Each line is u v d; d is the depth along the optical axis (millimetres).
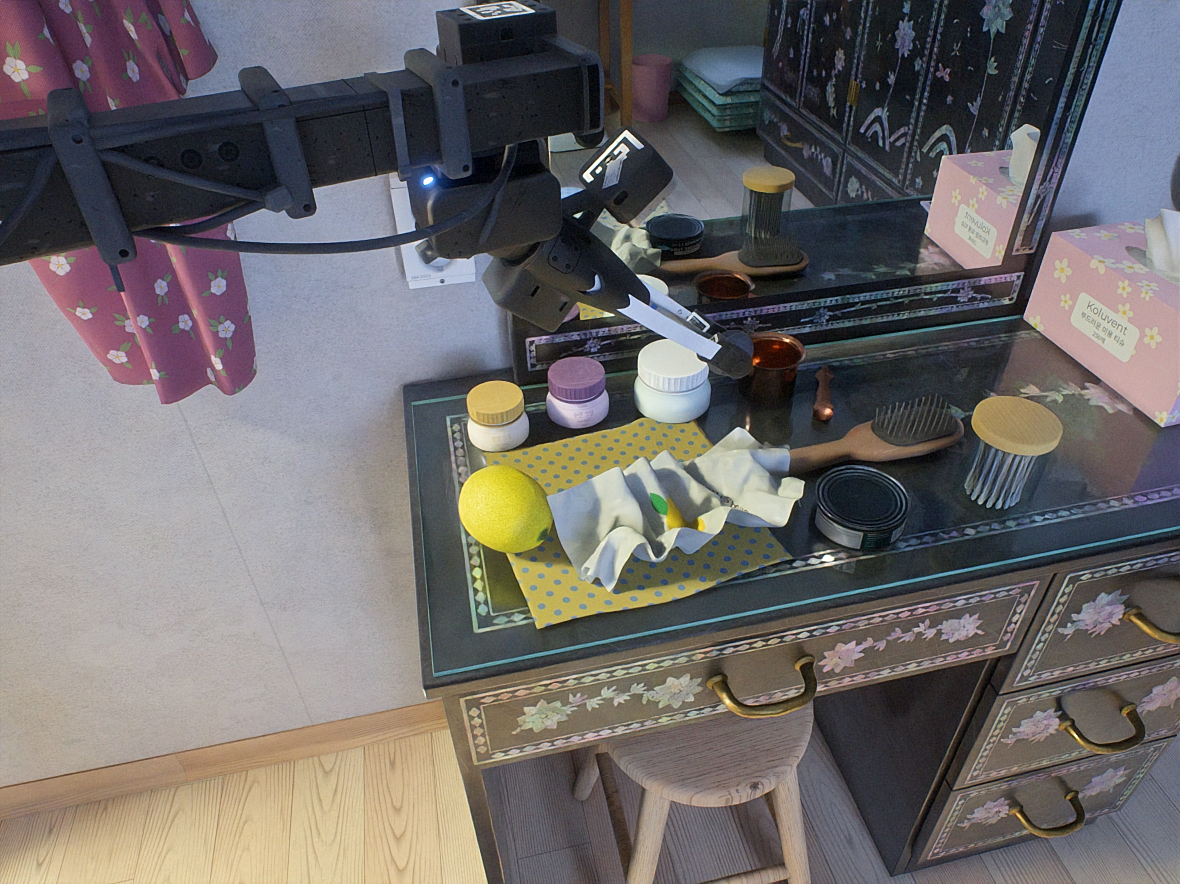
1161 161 1039
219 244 322
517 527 711
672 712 768
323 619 1205
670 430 890
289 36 743
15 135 291
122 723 1245
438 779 1340
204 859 1245
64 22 669
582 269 526
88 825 1289
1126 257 933
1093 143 1001
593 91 401
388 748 1384
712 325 645
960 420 875
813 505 772
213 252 791
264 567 1119
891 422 837
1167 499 802
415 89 354
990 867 1216
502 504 712
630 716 756
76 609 1091
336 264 883
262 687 1266
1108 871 1208
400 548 1153
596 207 528
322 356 945
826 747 1371
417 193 436
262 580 1133
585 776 1244
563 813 1292
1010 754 992
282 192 335
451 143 366
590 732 758
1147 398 894
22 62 628
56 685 1167
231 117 314
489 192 362
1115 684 940
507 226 441
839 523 738
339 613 1205
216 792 1328
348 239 869
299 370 950
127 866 1239
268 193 332
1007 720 934
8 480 952
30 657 1124
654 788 896
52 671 1149
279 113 320
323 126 343
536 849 1250
